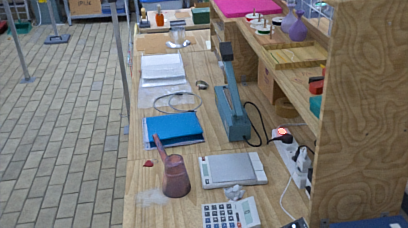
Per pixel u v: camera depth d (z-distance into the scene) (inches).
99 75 151.69
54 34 197.82
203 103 66.47
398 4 30.26
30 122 122.24
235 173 48.39
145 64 81.88
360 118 34.99
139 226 42.64
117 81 146.28
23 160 105.06
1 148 110.31
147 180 49.26
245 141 55.94
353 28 30.73
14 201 91.08
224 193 46.59
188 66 80.84
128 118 113.25
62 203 89.67
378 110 34.81
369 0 29.80
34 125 120.55
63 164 102.63
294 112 60.56
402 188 39.79
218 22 81.43
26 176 98.92
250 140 56.11
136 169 51.31
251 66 71.69
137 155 54.03
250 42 58.00
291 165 48.48
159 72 75.97
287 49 54.00
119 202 88.99
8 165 103.58
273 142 55.47
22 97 137.59
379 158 37.52
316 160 36.81
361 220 37.98
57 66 161.59
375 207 40.64
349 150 36.61
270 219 42.77
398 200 40.54
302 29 55.90
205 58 84.32
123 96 135.68
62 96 137.01
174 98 68.51
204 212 43.41
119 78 148.54
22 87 144.64
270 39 56.43
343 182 38.45
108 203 88.92
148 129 58.14
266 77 66.65
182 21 108.12
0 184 96.63
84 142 111.11
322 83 42.70
